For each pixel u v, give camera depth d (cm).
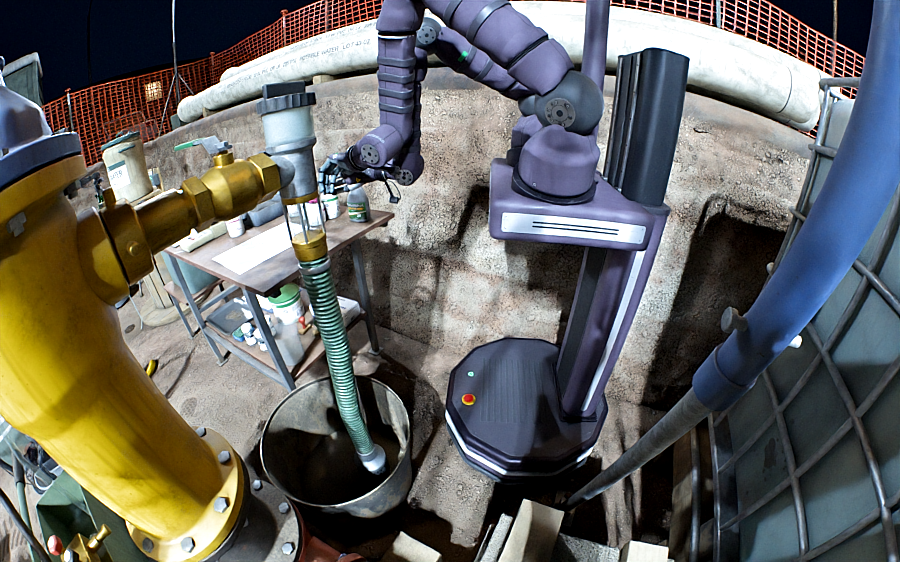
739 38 111.3
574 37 123.1
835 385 34.7
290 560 48.5
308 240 55.2
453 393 113.0
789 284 16.3
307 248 55.4
